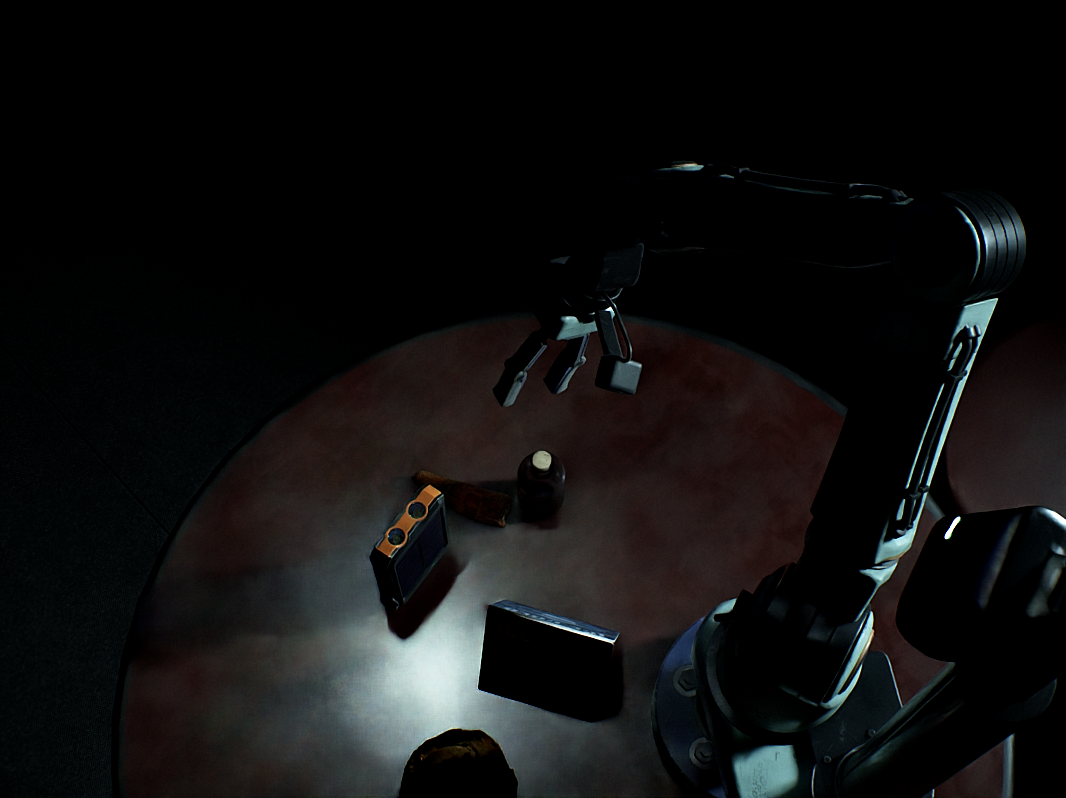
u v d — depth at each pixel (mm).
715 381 1574
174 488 2660
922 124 2862
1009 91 2872
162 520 2642
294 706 1476
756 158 2842
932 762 1017
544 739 1464
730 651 1240
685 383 1573
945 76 2893
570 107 2879
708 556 1518
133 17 2953
